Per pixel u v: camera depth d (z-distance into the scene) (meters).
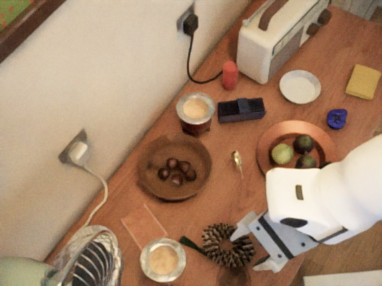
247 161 1.252
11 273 0.803
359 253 1.977
